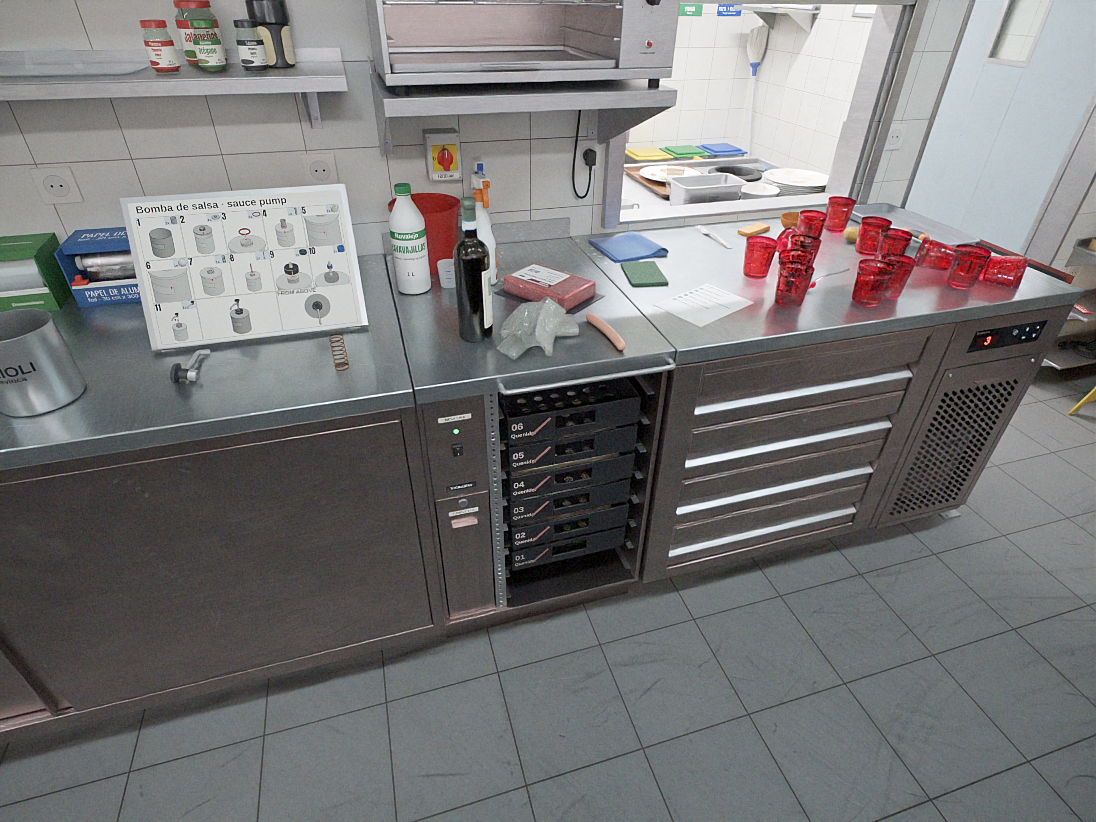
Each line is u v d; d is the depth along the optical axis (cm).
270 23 130.6
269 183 159.3
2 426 107.6
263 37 132.1
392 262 171.9
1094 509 223.6
